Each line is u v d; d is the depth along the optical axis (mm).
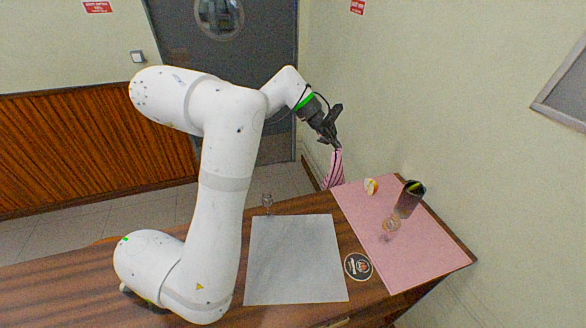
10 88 1469
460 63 731
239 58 1833
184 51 1680
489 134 689
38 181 1908
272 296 684
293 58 2010
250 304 666
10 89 1472
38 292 672
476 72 690
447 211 890
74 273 716
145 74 432
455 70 751
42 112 1603
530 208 623
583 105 487
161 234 577
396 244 820
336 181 1047
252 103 393
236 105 384
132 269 502
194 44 1673
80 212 2130
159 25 1536
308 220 888
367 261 768
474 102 713
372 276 735
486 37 645
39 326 609
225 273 462
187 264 447
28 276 704
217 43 1716
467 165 776
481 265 795
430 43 819
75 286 688
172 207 2202
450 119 803
